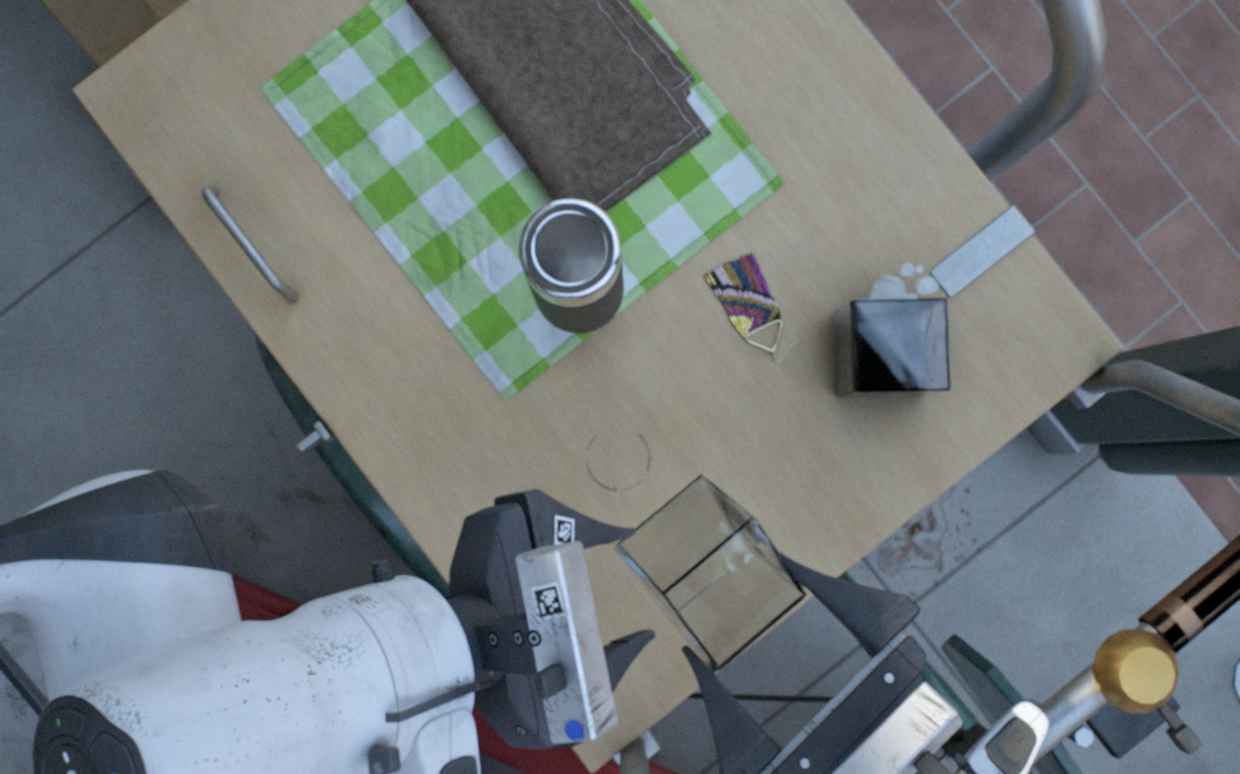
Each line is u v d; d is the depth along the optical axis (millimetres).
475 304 1054
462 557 641
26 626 1085
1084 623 1783
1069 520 1792
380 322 1054
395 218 1059
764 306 1052
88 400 1805
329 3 1072
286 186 1062
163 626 558
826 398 1049
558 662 559
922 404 1049
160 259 1819
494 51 1050
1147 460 1529
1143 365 990
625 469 1046
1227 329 1281
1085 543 1790
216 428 1803
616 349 1052
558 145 1044
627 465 1046
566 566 560
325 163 1062
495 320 1053
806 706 1776
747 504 1044
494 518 636
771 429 1048
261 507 1795
